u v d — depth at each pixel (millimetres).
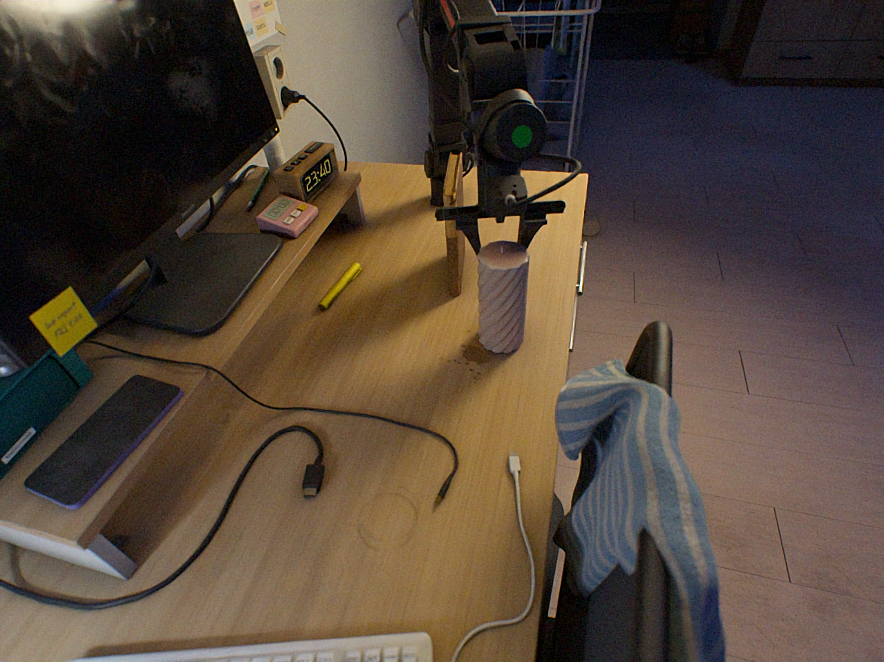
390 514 565
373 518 563
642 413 435
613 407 502
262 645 467
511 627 475
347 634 481
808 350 1622
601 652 415
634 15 4671
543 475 585
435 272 881
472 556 525
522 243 680
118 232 556
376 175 1165
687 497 376
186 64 639
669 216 2236
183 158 642
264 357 762
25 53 456
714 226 2154
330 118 1297
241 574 530
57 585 538
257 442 651
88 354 643
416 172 1160
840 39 2926
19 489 505
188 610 509
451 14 645
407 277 877
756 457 1367
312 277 899
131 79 563
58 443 543
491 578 508
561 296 809
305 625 490
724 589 1140
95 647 491
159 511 591
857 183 2308
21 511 487
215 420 682
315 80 1202
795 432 1413
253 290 712
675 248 2065
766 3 2907
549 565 773
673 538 355
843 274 1870
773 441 1398
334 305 838
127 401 567
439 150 926
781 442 1394
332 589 512
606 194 2414
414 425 647
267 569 532
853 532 1207
